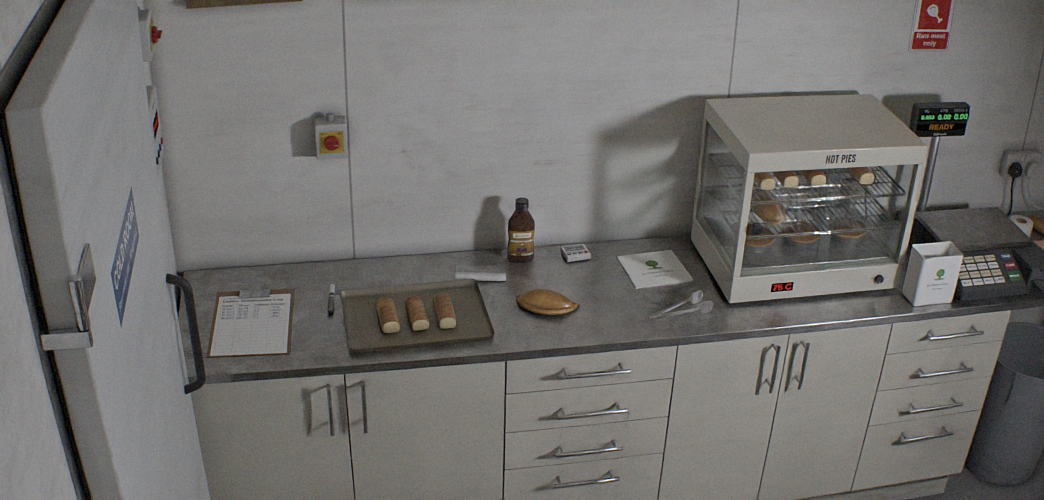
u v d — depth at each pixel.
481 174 3.481
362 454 3.267
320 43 3.178
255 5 3.085
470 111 3.369
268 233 3.450
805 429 3.540
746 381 3.389
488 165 3.470
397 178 3.436
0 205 1.523
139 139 2.388
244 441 3.171
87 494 1.871
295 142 3.316
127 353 2.068
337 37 3.178
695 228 3.598
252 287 3.338
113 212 2.030
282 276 3.427
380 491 3.351
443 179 3.466
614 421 3.372
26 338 1.617
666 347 3.266
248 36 3.127
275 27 3.129
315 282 3.403
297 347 3.114
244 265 3.490
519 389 3.247
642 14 3.308
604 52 3.349
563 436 3.366
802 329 3.276
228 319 3.213
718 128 3.319
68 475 1.796
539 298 3.286
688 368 3.321
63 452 1.780
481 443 3.324
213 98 3.199
